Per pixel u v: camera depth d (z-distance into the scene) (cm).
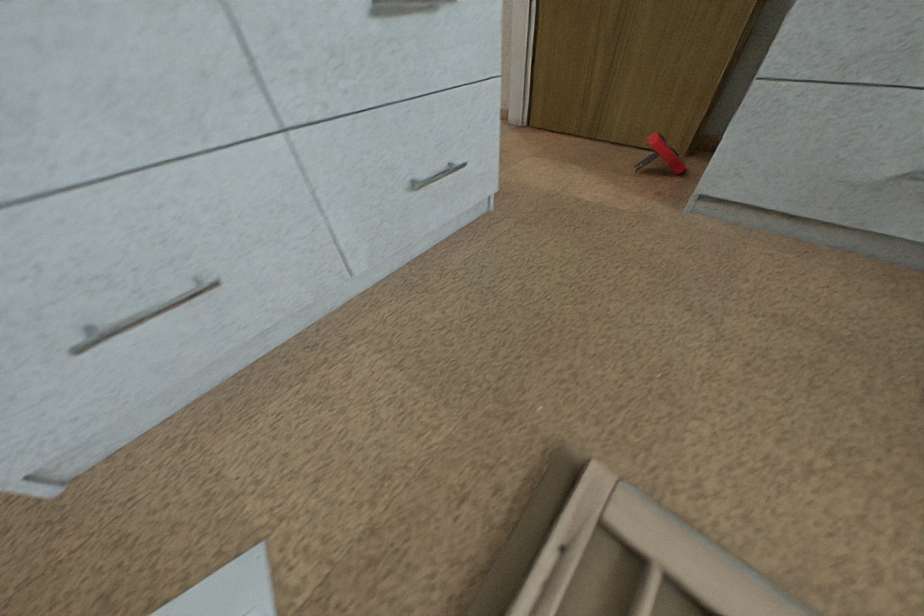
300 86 41.1
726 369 51.8
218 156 37.9
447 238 86.2
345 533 37.8
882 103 56.1
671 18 102.2
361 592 33.8
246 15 34.1
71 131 28.7
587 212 93.4
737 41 94.7
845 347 53.9
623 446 43.6
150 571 36.0
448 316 64.0
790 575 33.1
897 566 33.1
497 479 41.4
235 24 33.8
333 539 37.4
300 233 50.5
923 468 39.7
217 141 37.2
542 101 150.3
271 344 59.1
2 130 25.9
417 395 51.1
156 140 33.2
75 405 38.2
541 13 128.8
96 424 40.8
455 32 55.4
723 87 104.4
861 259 71.4
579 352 55.8
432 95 57.9
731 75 109.2
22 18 24.3
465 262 77.5
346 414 49.2
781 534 35.6
